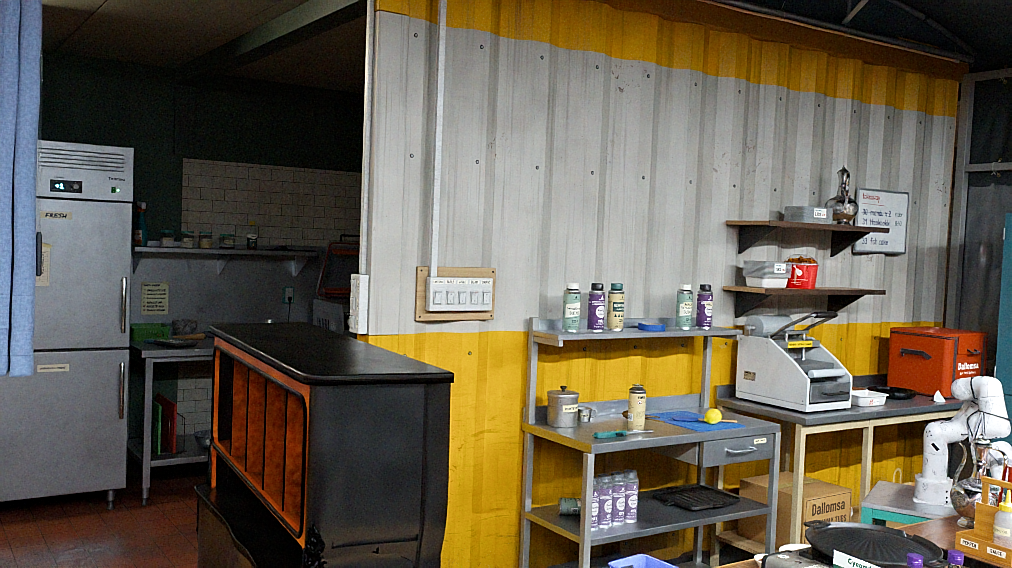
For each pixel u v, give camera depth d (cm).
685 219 414.5
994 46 504.6
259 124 613.8
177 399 595.8
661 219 411.5
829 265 475.6
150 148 577.4
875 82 486.5
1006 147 508.1
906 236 501.4
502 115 362.4
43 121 544.4
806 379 396.6
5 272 276.4
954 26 494.5
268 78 604.8
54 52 545.4
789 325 411.1
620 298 374.7
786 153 453.7
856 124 475.8
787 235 457.8
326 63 542.4
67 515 503.0
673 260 414.2
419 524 201.6
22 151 276.5
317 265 641.8
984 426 310.9
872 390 454.0
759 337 418.2
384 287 332.8
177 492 553.4
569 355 385.3
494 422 369.3
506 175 365.1
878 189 485.6
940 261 523.8
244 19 438.6
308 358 214.8
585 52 379.5
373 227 329.0
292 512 214.7
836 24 450.7
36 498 531.8
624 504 357.8
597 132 384.2
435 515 202.6
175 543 464.5
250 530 243.8
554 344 354.2
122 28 471.5
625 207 397.6
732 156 428.3
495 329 366.8
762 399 416.4
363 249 331.5
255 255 617.5
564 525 352.9
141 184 575.8
